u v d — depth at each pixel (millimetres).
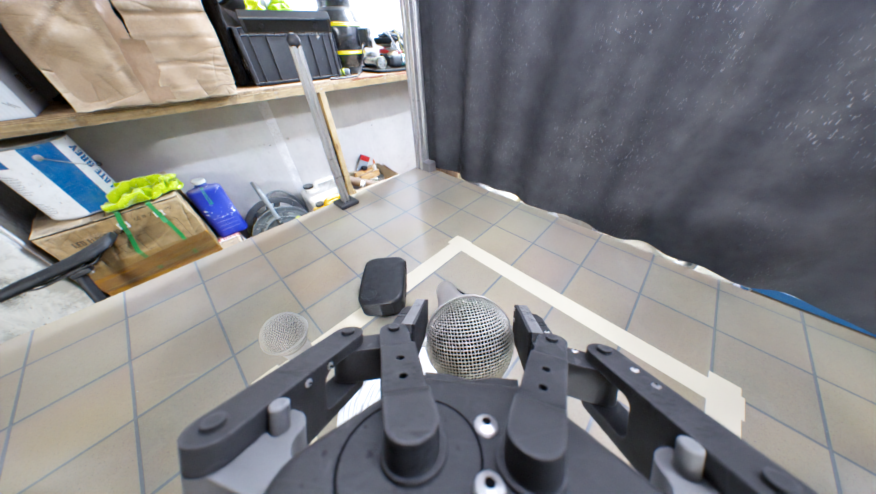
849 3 326
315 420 81
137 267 912
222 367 408
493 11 608
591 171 633
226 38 901
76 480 304
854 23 327
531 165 723
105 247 754
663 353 420
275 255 617
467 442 57
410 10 694
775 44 379
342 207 766
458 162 950
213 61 810
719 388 378
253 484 53
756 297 507
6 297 680
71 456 321
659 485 59
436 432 51
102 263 847
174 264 988
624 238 650
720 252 538
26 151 682
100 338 449
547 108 620
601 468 52
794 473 304
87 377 397
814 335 442
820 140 389
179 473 308
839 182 389
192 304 505
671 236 585
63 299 821
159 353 427
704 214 521
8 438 336
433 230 690
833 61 348
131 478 305
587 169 637
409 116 1916
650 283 538
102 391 381
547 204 747
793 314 475
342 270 575
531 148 707
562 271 567
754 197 465
